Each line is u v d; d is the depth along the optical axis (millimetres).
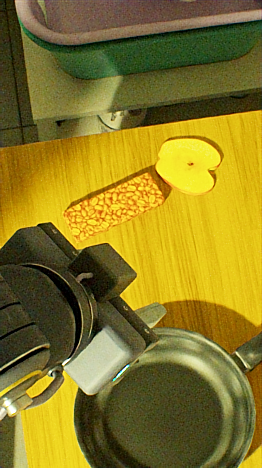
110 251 723
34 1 1752
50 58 1900
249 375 1283
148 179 1351
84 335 670
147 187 1347
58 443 1258
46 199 1359
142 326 725
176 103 2087
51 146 1383
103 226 1332
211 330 1302
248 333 1300
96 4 1902
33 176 1370
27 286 652
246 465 1247
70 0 1905
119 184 1365
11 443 2152
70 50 1686
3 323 586
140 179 1351
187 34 1694
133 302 1314
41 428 1264
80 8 1899
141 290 1319
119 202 1342
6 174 1371
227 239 1340
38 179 1369
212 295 1316
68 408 1272
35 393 1278
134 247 1337
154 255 1334
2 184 1367
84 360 700
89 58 1768
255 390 1277
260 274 1324
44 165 1375
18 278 652
